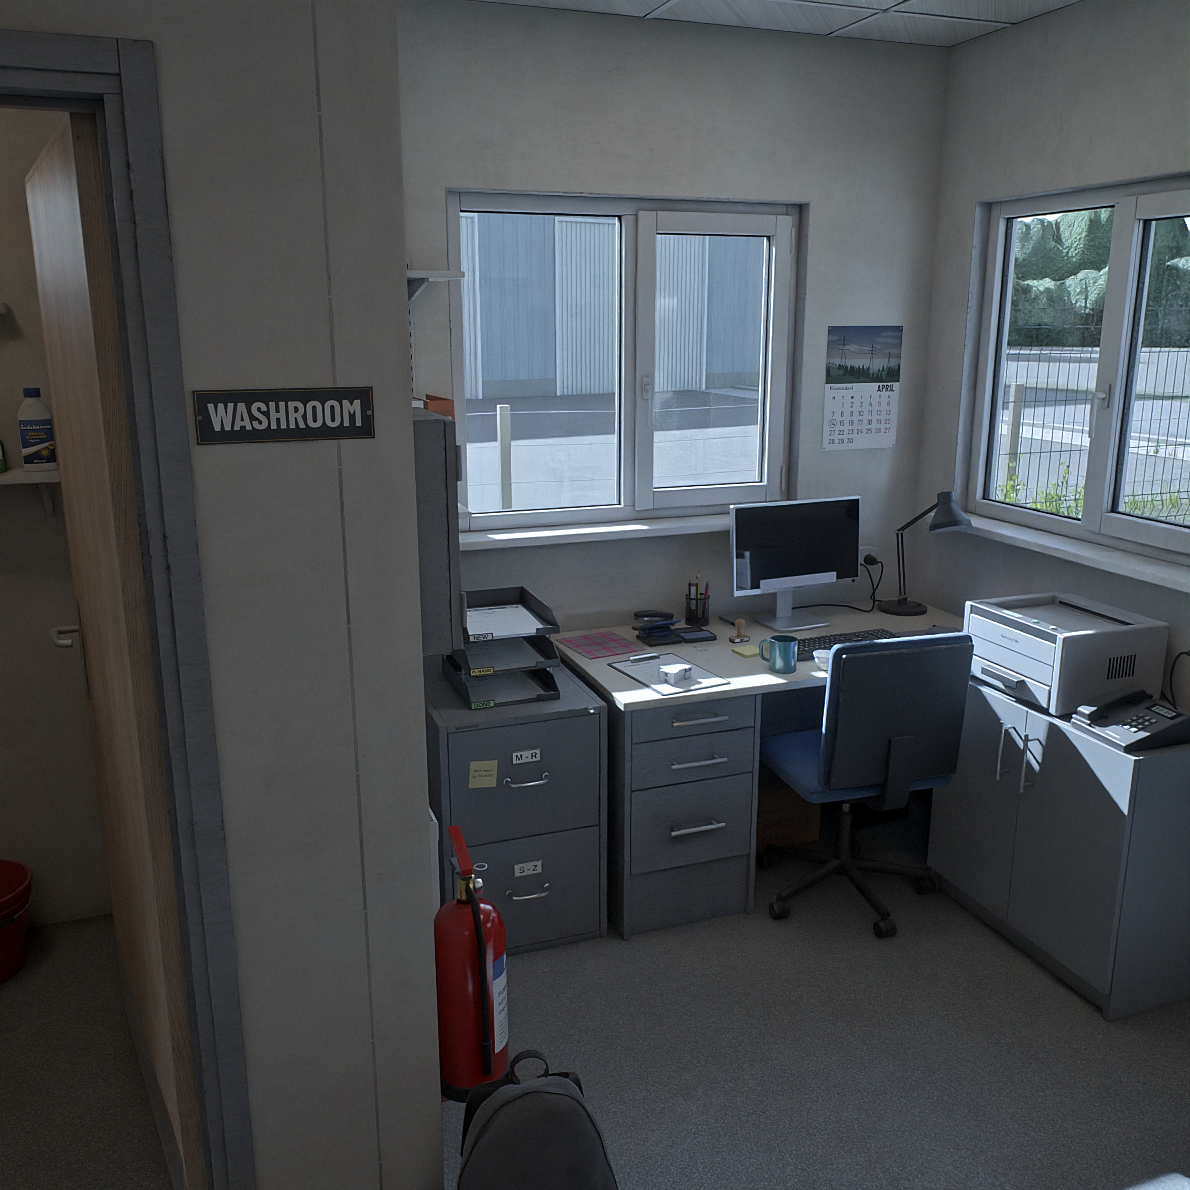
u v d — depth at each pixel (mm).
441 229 3173
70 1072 2600
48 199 1958
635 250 3447
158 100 1486
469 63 3097
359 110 1576
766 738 3423
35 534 2983
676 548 3674
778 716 3880
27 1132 2409
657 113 3317
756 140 3446
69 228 1734
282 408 1628
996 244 3552
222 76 1506
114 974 2987
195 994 1789
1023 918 3012
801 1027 2761
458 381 3346
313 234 1592
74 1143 2377
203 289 1558
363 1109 1950
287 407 1630
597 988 2922
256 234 1566
